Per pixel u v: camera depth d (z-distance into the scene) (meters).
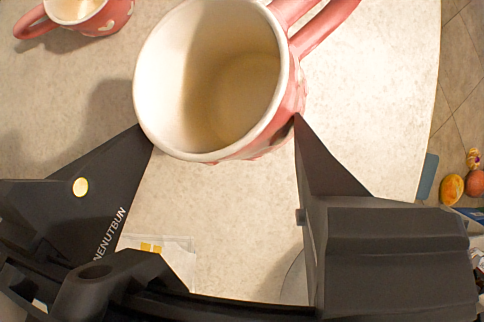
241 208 0.299
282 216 0.310
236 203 0.297
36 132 0.239
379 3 0.265
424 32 0.282
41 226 0.071
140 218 0.283
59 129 0.244
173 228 0.292
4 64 0.210
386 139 0.308
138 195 0.277
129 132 0.112
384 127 0.304
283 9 0.093
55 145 0.247
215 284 0.320
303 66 0.271
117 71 0.242
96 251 0.096
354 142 0.302
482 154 1.422
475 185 1.344
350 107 0.291
